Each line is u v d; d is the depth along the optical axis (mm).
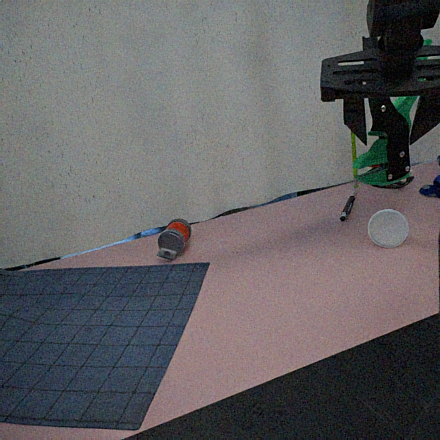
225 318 462
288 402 275
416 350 303
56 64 641
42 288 580
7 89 629
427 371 283
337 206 743
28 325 499
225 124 767
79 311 517
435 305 430
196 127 733
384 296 458
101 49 672
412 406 258
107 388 381
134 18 674
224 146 776
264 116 785
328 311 447
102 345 445
